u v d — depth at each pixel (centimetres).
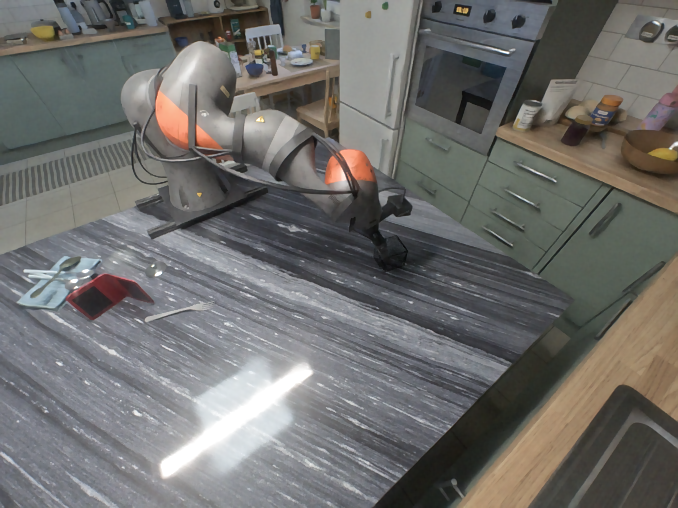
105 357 77.5
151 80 70.7
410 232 107.3
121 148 309.9
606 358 62.6
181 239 106.8
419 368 74.3
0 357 78.0
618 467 50.4
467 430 132.3
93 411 68.8
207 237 107.3
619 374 60.3
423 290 90.1
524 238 152.3
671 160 107.1
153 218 114.9
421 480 120.6
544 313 84.2
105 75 289.1
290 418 67.1
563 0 105.0
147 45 293.4
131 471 61.0
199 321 84.2
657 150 108.9
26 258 101.8
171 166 100.9
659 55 124.7
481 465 78.9
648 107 134.0
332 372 73.9
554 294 88.4
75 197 254.3
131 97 83.6
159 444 64.2
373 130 198.2
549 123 133.6
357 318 84.0
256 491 58.5
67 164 290.2
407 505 115.5
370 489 58.4
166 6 323.9
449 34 135.4
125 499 58.0
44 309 87.8
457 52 136.0
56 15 283.0
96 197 253.8
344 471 60.4
